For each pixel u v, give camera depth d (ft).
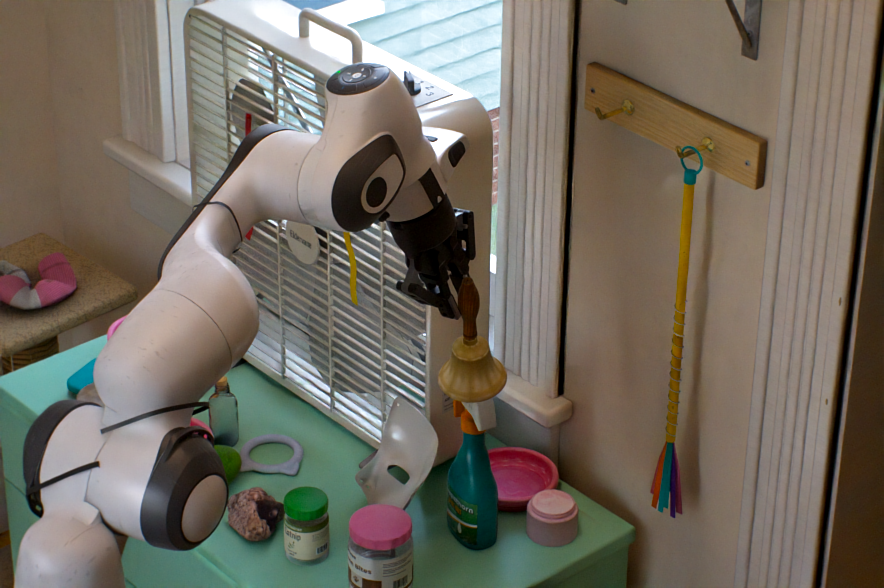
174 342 6.996
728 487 9.017
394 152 7.664
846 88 7.759
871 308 8.193
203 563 9.260
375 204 7.644
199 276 7.163
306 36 9.495
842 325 8.137
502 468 9.736
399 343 9.754
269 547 9.265
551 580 9.152
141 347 6.967
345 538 9.326
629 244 8.997
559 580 9.190
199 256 7.285
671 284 8.880
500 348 9.776
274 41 9.456
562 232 9.206
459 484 9.173
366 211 7.619
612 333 9.264
